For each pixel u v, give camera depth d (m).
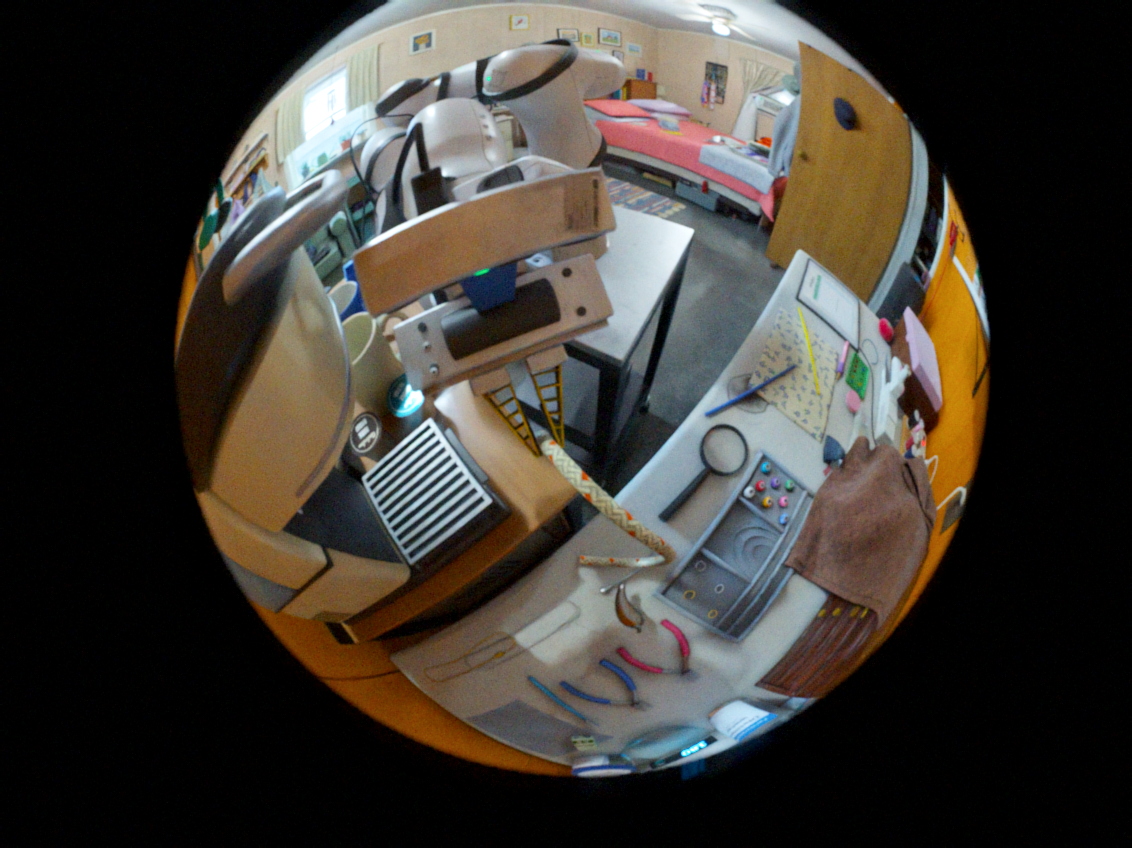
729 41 1.378
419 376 0.174
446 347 0.179
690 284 1.626
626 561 0.253
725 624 0.208
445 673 0.161
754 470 0.320
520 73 0.200
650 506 0.310
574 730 0.108
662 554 0.166
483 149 0.168
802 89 0.652
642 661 0.194
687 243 0.551
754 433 0.354
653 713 0.127
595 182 0.092
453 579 0.209
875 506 0.188
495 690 0.156
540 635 0.220
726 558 0.261
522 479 0.272
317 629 0.079
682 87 2.642
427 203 0.083
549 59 0.196
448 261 0.086
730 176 1.809
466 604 0.418
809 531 0.250
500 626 0.223
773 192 1.616
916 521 0.090
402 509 0.220
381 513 0.200
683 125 2.520
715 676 0.158
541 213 0.091
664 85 2.790
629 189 2.364
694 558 0.266
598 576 0.265
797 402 0.375
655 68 2.557
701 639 0.203
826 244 1.361
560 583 0.261
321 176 0.073
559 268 0.195
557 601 0.247
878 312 0.588
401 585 0.176
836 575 0.183
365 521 0.168
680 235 0.566
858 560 0.162
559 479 0.273
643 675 0.179
